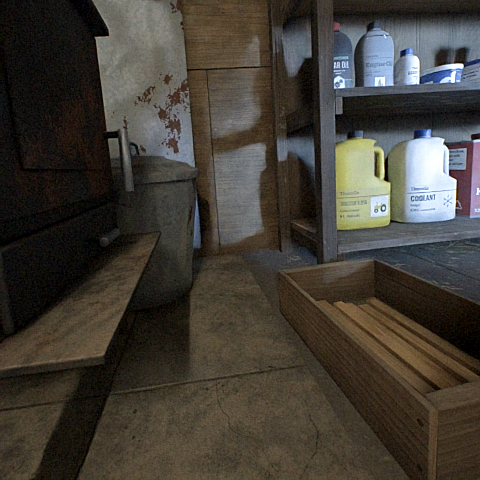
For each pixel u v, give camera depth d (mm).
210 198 996
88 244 368
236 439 328
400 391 279
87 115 390
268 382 410
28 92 246
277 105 939
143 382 429
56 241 284
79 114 360
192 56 930
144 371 452
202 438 333
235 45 940
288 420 347
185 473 296
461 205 866
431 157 800
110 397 405
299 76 964
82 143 362
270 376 421
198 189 988
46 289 258
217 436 334
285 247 1005
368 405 332
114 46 877
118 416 372
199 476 292
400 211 842
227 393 396
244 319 583
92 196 393
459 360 403
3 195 207
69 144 322
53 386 435
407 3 912
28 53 251
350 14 954
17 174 226
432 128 1039
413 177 810
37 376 460
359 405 350
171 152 936
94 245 390
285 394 387
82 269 343
